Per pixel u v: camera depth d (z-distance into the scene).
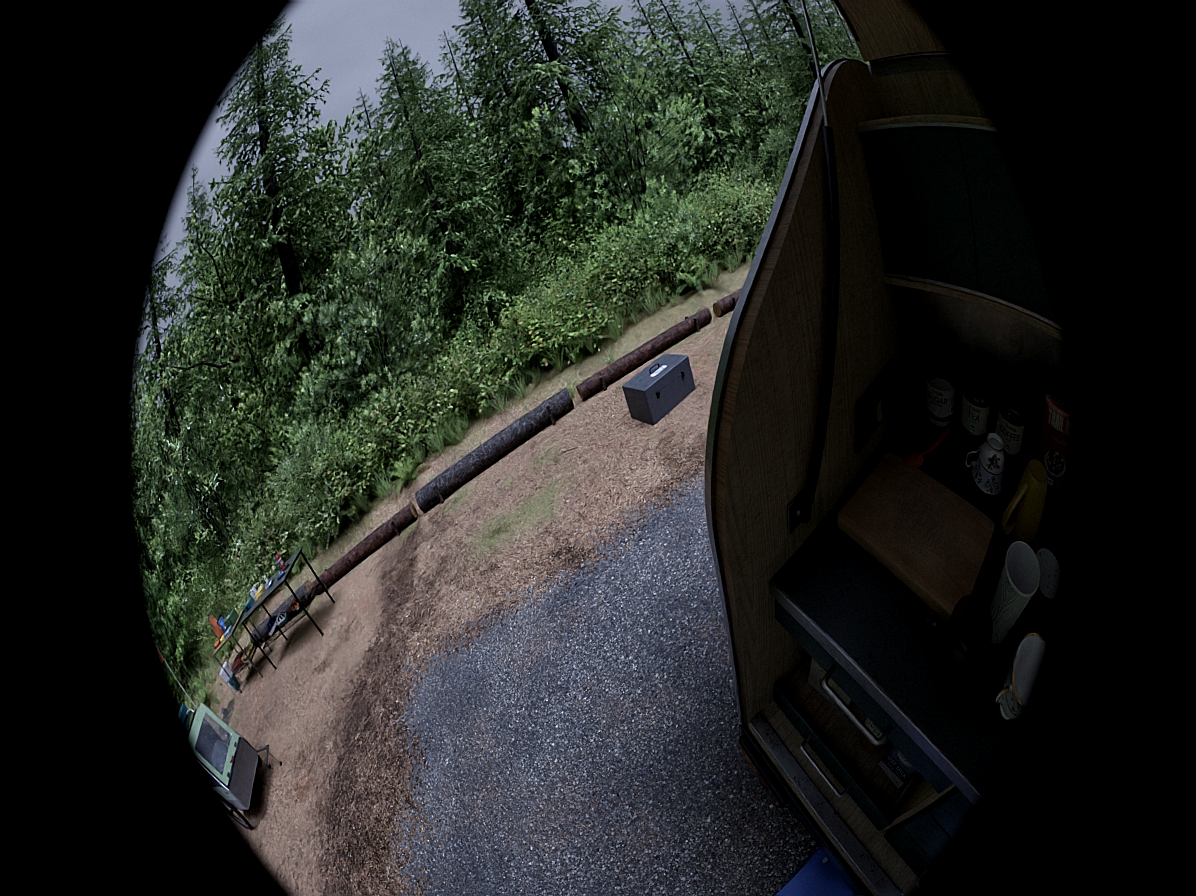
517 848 0.908
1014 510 0.220
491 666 1.759
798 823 0.647
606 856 0.822
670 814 0.884
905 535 0.385
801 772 0.516
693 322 4.558
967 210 0.215
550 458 3.510
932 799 0.166
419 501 3.801
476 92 7.235
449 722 1.516
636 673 1.424
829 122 0.328
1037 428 0.224
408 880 0.750
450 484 3.898
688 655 1.384
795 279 0.370
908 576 0.340
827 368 0.400
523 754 1.273
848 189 0.373
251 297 3.763
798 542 0.517
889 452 0.517
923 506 0.392
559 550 2.341
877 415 0.519
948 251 0.292
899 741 0.247
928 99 0.229
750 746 0.672
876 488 0.483
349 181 4.477
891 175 0.339
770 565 0.498
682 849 0.762
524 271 7.881
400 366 5.603
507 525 2.879
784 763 0.556
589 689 1.449
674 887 0.656
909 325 0.549
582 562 2.158
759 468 0.424
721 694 1.176
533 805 1.061
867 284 0.439
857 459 0.545
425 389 5.176
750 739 0.681
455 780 1.219
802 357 0.407
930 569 0.317
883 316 0.483
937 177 0.247
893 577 0.373
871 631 0.344
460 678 1.753
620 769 1.097
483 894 0.734
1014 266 0.155
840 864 0.308
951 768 0.129
